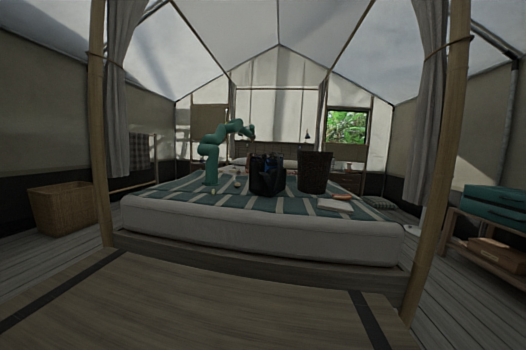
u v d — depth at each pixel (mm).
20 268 686
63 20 978
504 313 579
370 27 1374
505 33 828
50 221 956
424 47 514
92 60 559
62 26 1008
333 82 2363
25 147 1005
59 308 258
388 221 574
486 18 830
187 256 629
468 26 370
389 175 2310
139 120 2053
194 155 2830
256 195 841
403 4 1056
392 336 258
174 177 2908
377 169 2417
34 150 1057
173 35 1541
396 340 250
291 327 279
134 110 1963
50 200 936
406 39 1286
